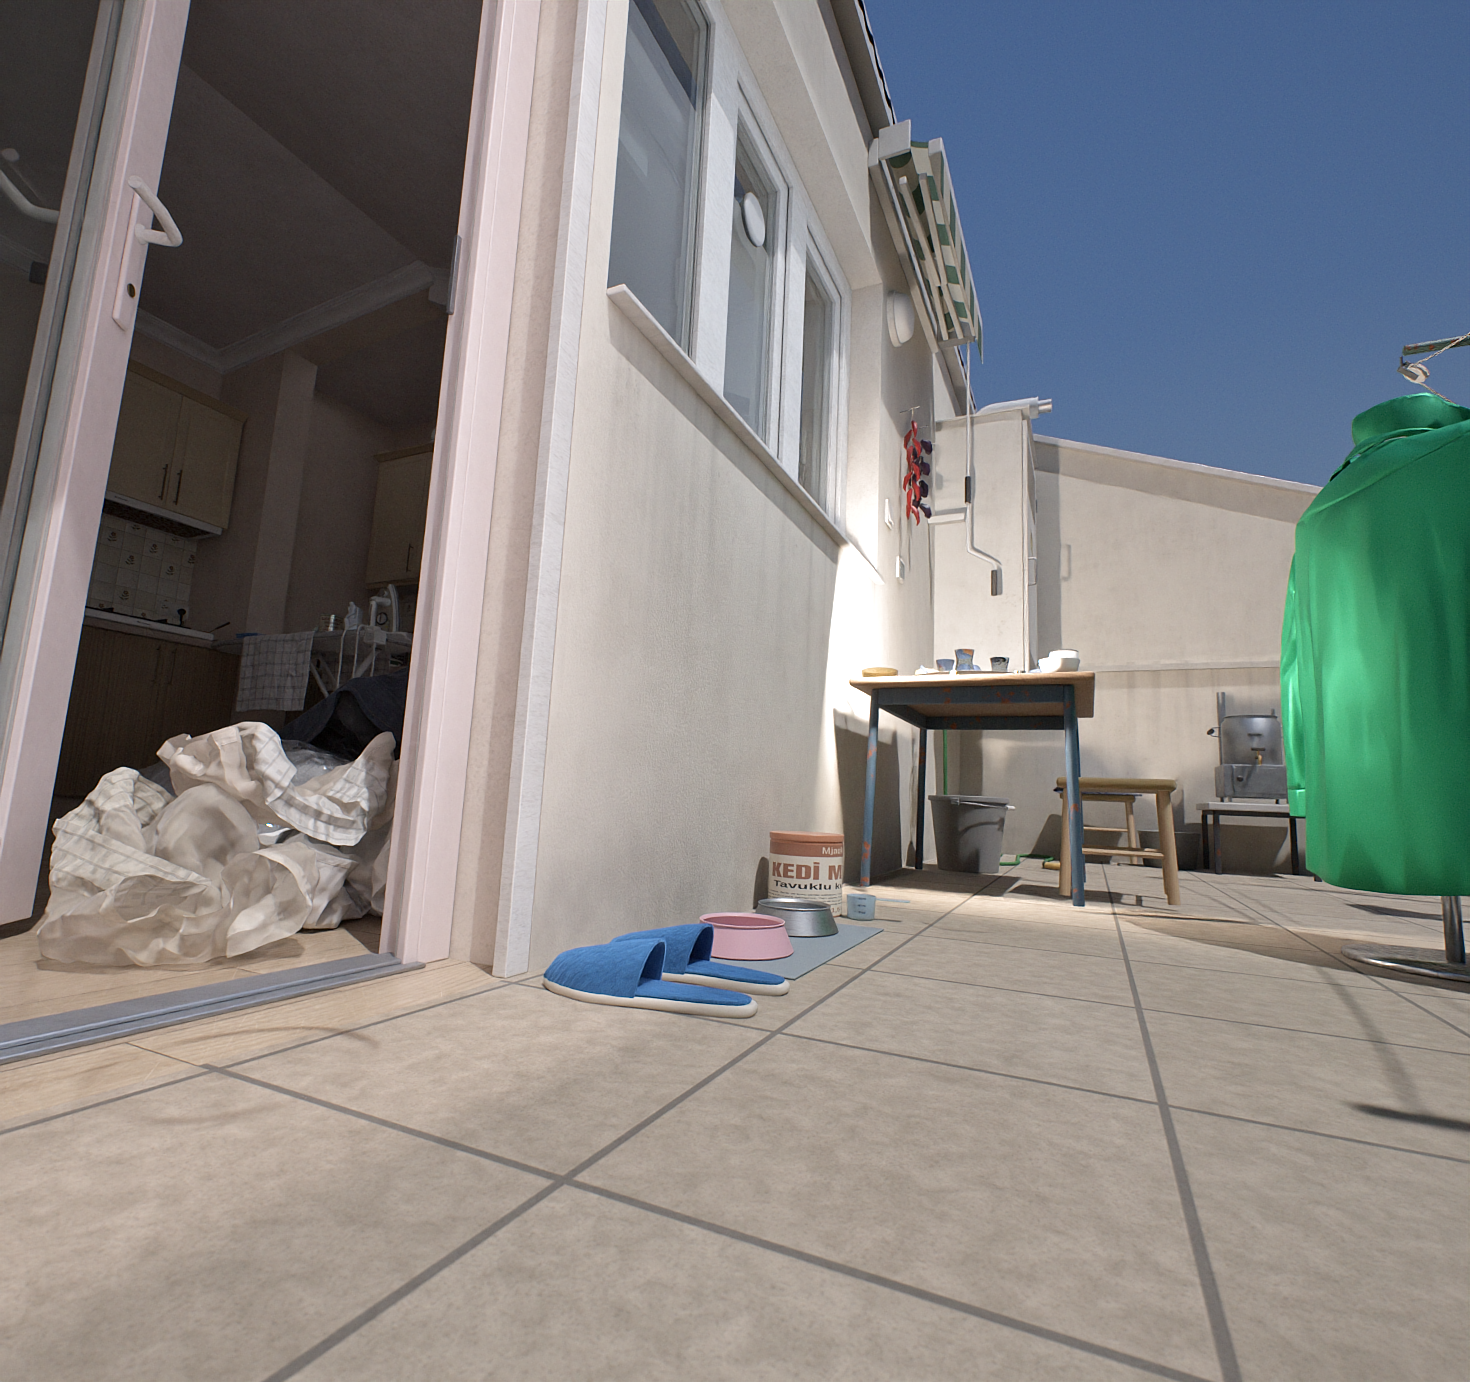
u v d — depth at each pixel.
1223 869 3.490
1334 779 1.333
